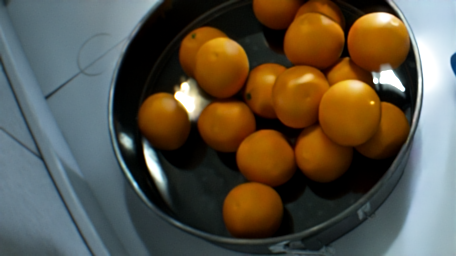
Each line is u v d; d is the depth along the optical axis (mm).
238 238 450
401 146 493
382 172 514
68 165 471
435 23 588
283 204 498
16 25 585
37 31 581
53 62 562
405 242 485
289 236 422
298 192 504
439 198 504
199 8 570
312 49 486
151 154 516
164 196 497
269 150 469
